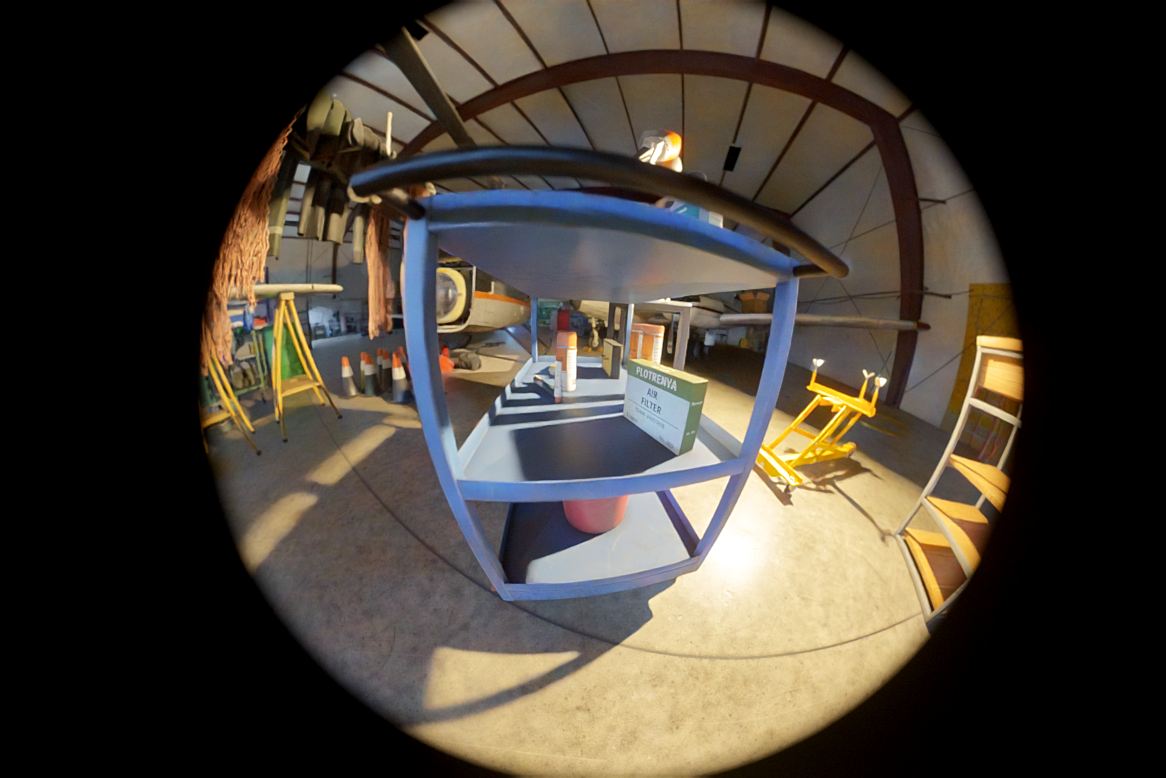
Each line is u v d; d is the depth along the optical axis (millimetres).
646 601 454
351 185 61
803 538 589
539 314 14815
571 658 286
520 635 322
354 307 8538
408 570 386
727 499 369
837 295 4264
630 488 289
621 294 716
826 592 349
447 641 246
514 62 1766
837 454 1044
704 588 480
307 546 237
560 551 448
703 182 117
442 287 1919
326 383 1545
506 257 280
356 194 69
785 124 2453
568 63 1977
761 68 1241
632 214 188
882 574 298
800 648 221
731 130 3379
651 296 696
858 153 1968
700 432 484
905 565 266
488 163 90
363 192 71
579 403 609
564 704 173
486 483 240
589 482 271
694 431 394
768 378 300
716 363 4716
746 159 4276
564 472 326
